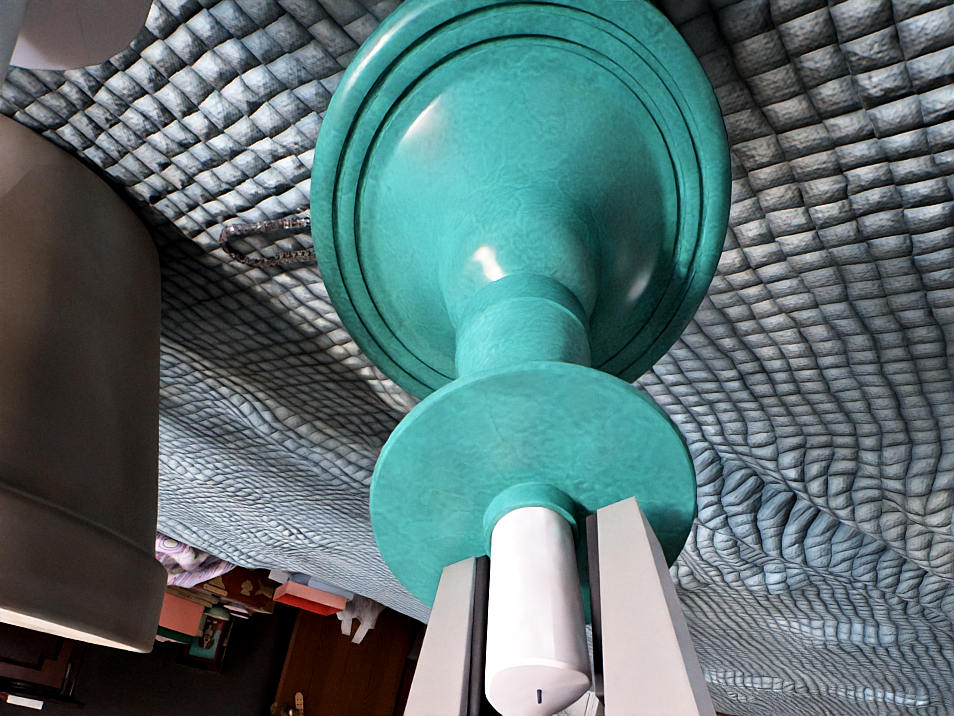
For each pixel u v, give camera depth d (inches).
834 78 9.62
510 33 6.46
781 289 13.62
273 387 22.84
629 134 6.90
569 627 3.88
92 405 14.21
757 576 28.07
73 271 14.08
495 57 6.58
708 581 29.21
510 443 4.37
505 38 6.51
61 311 13.81
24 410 13.09
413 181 7.08
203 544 46.61
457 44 6.52
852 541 22.65
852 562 23.31
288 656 154.91
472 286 6.59
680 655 3.59
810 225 12.00
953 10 8.55
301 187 13.98
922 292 12.84
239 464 30.81
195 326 19.97
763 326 14.78
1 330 12.99
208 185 14.54
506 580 4.14
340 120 6.94
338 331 18.62
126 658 134.12
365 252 7.76
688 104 6.79
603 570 4.18
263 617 154.56
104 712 132.33
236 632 150.24
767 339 15.15
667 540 4.84
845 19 8.90
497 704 3.96
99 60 8.10
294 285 17.16
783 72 9.72
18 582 12.70
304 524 37.81
